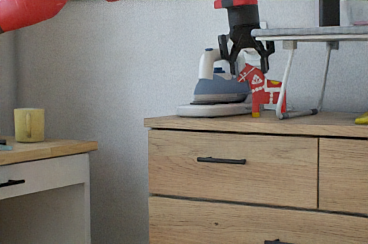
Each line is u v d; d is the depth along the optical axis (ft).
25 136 7.305
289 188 5.927
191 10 7.900
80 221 7.484
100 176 8.627
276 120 6.196
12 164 6.577
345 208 5.711
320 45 7.229
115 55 8.414
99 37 8.506
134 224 8.438
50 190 7.648
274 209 6.003
